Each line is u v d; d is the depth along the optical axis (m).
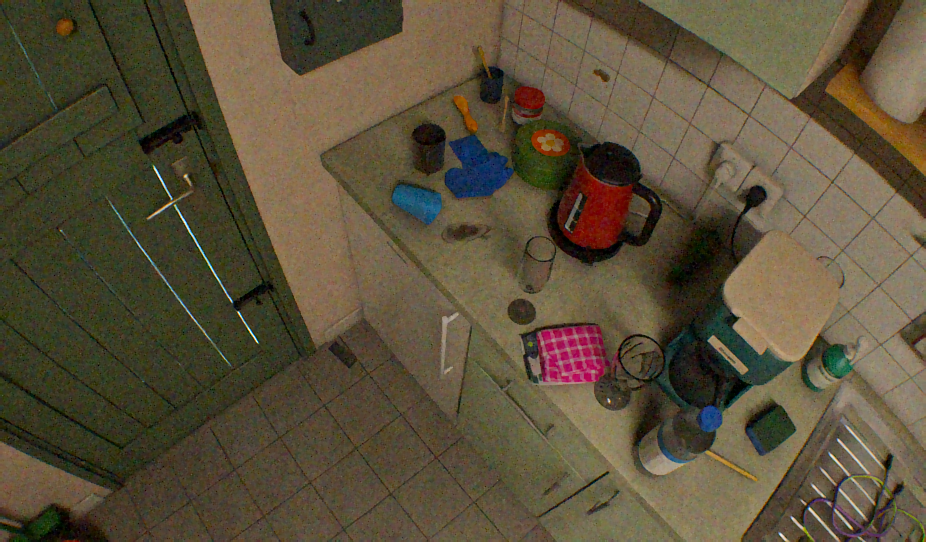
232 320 1.505
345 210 1.405
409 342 1.630
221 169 1.084
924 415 0.854
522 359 0.983
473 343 1.136
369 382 1.896
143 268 1.124
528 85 1.403
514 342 1.001
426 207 1.090
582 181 0.982
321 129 1.211
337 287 1.762
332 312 1.854
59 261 0.932
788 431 0.880
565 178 1.185
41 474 1.271
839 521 0.814
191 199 1.080
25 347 0.990
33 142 0.696
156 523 1.575
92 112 0.747
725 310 0.711
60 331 1.046
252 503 1.643
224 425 1.781
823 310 0.694
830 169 0.824
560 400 0.942
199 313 1.377
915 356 0.828
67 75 0.681
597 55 1.146
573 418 0.925
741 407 0.939
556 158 1.162
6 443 1.076
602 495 1.022
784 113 0.847
